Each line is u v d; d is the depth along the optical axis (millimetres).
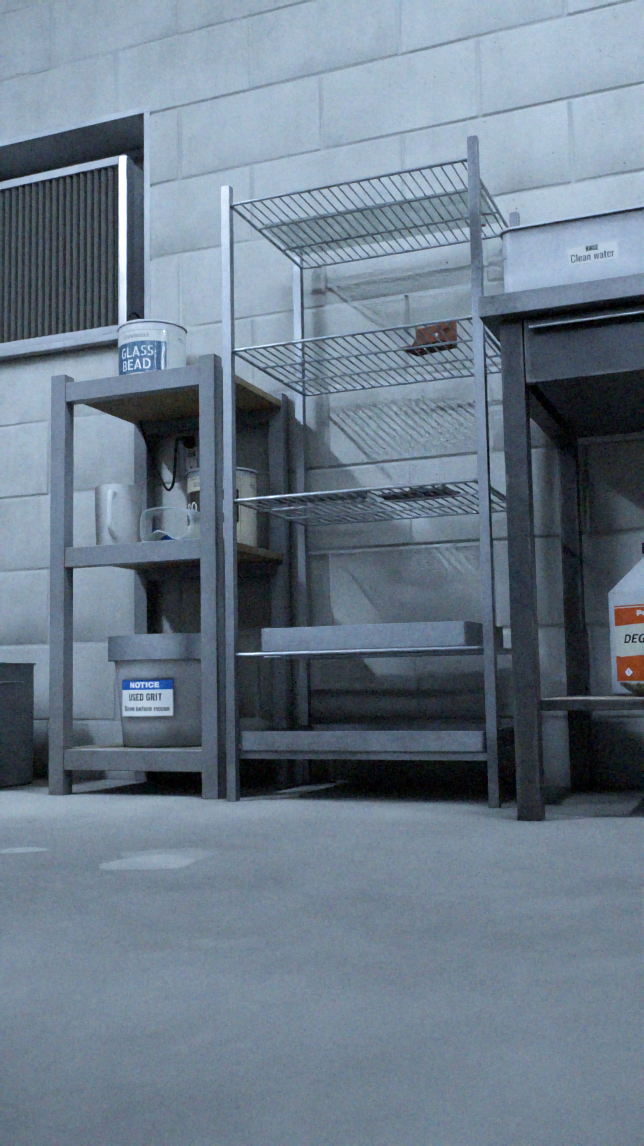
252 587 2777
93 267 3061
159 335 2710
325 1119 602
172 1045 731
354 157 2778
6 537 3069
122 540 2561
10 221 3178
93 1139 581
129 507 2575
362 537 2680
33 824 1941
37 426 3062
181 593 2854
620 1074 662
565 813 1957
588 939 1007
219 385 2427
